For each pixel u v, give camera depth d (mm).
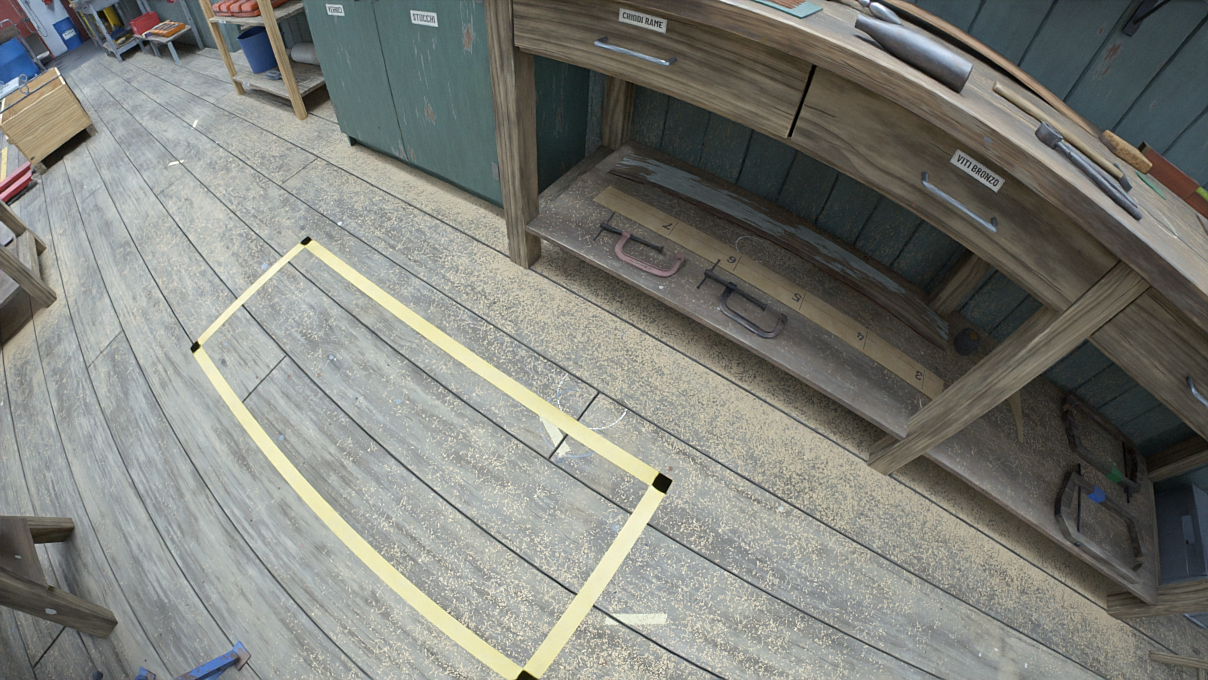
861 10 600
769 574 920
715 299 1103
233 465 966
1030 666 718
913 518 984
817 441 1103
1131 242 330
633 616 868
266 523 900
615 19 634
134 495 867
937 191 503
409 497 980
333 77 1377
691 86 660
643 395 1156
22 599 476
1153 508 788
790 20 469
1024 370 597
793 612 869
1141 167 467
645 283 1117
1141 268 335
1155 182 469
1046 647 740
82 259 1350
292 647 752
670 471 1051
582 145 1603
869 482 1041
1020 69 591
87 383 1028
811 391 1183
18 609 467
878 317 1108
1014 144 381
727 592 898
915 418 913
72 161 1882
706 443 1093
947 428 807
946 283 1069
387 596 851
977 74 516
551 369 1183
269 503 928
